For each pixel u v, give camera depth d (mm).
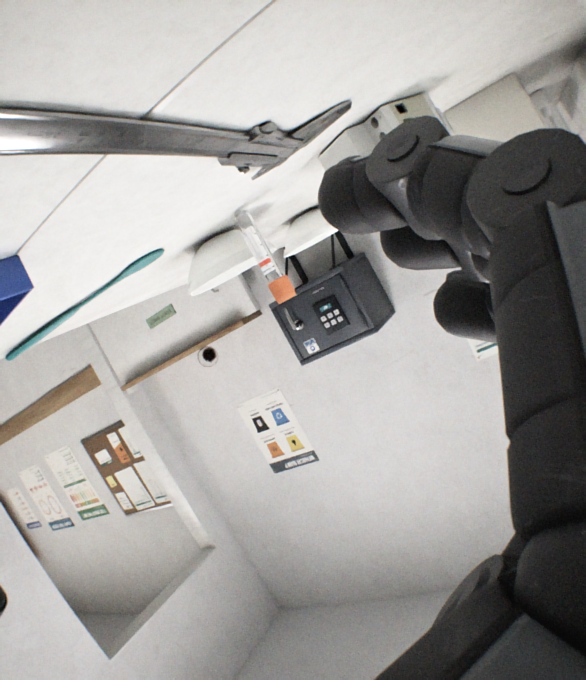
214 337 2296
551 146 56
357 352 2228
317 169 407
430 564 2391
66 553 4072
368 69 229
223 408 2676
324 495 2553
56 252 250
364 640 2326
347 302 1885
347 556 2614
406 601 2464
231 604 2724
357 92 258
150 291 570
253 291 2373
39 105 122
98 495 3495
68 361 3172
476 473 2137
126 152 173
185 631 2420
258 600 2887
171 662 2273
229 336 2514
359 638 2361
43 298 323
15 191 160
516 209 55
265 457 2646
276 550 2839
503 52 312
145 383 2891
